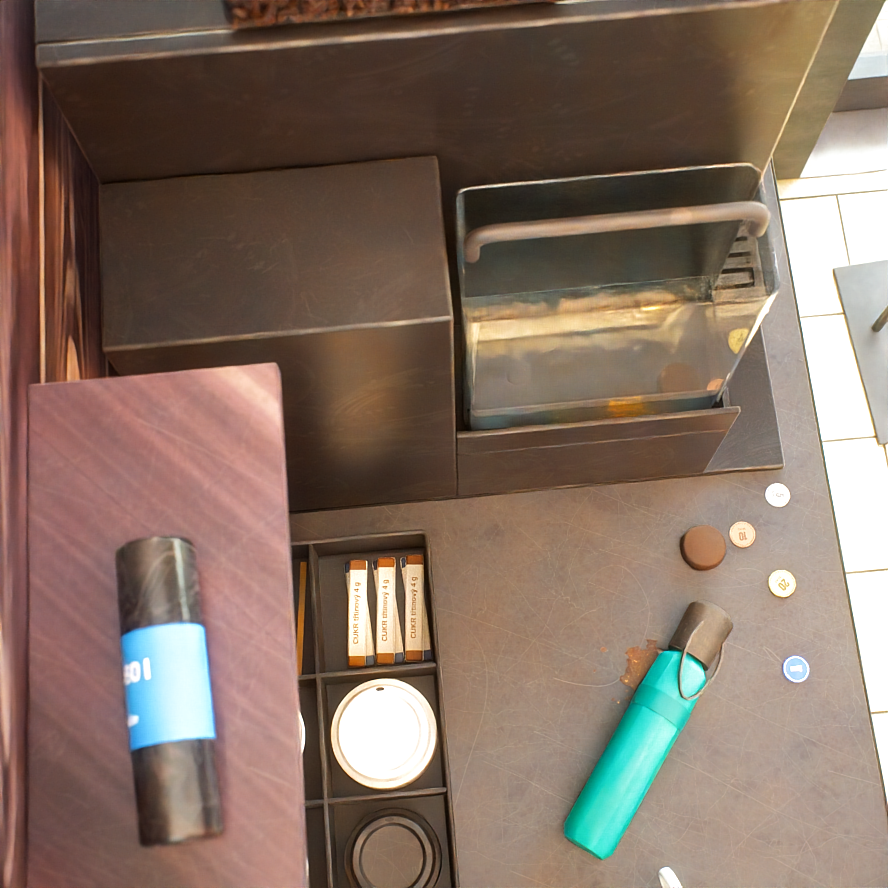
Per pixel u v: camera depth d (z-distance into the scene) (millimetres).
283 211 921
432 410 1071
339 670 1284
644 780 1211
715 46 841
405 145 919
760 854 1238
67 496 805
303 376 972
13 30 869
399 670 1232
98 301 1030
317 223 918
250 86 835
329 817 1201
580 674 1286
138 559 749
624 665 1288
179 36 800
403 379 997
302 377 974
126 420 818
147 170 919
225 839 747
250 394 822
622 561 1317
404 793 1199
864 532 2243
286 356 933
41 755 761
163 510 802
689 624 1257
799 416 1358
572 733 1270
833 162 2435
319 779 1256
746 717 1273
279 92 844
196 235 917
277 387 824
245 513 801
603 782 1207
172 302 903
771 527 1326
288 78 830
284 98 851
